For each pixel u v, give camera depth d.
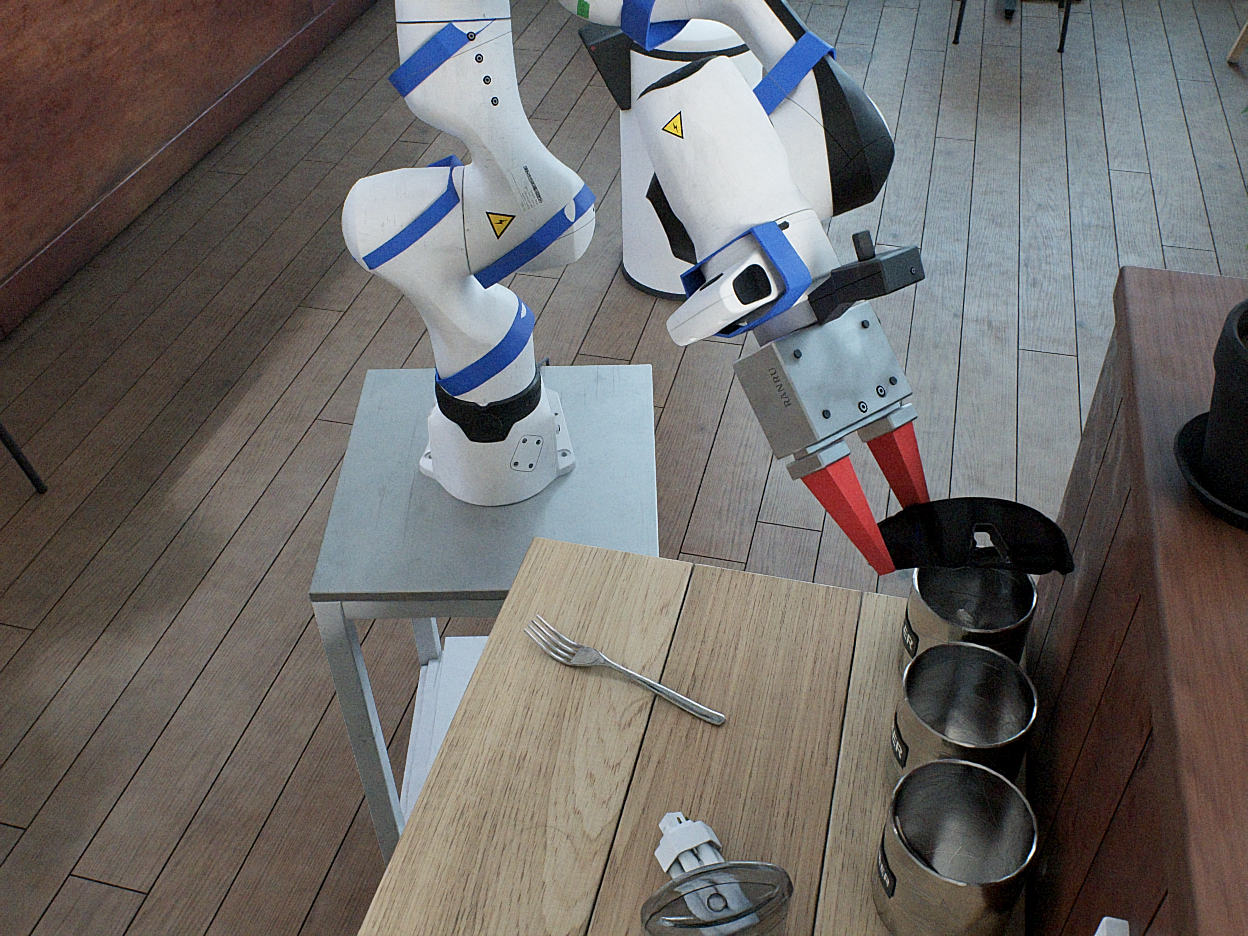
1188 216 3.406
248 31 3.965
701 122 0.798
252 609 2.337
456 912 0.885
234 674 2.215
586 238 1.215
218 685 2.196
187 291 3.211
